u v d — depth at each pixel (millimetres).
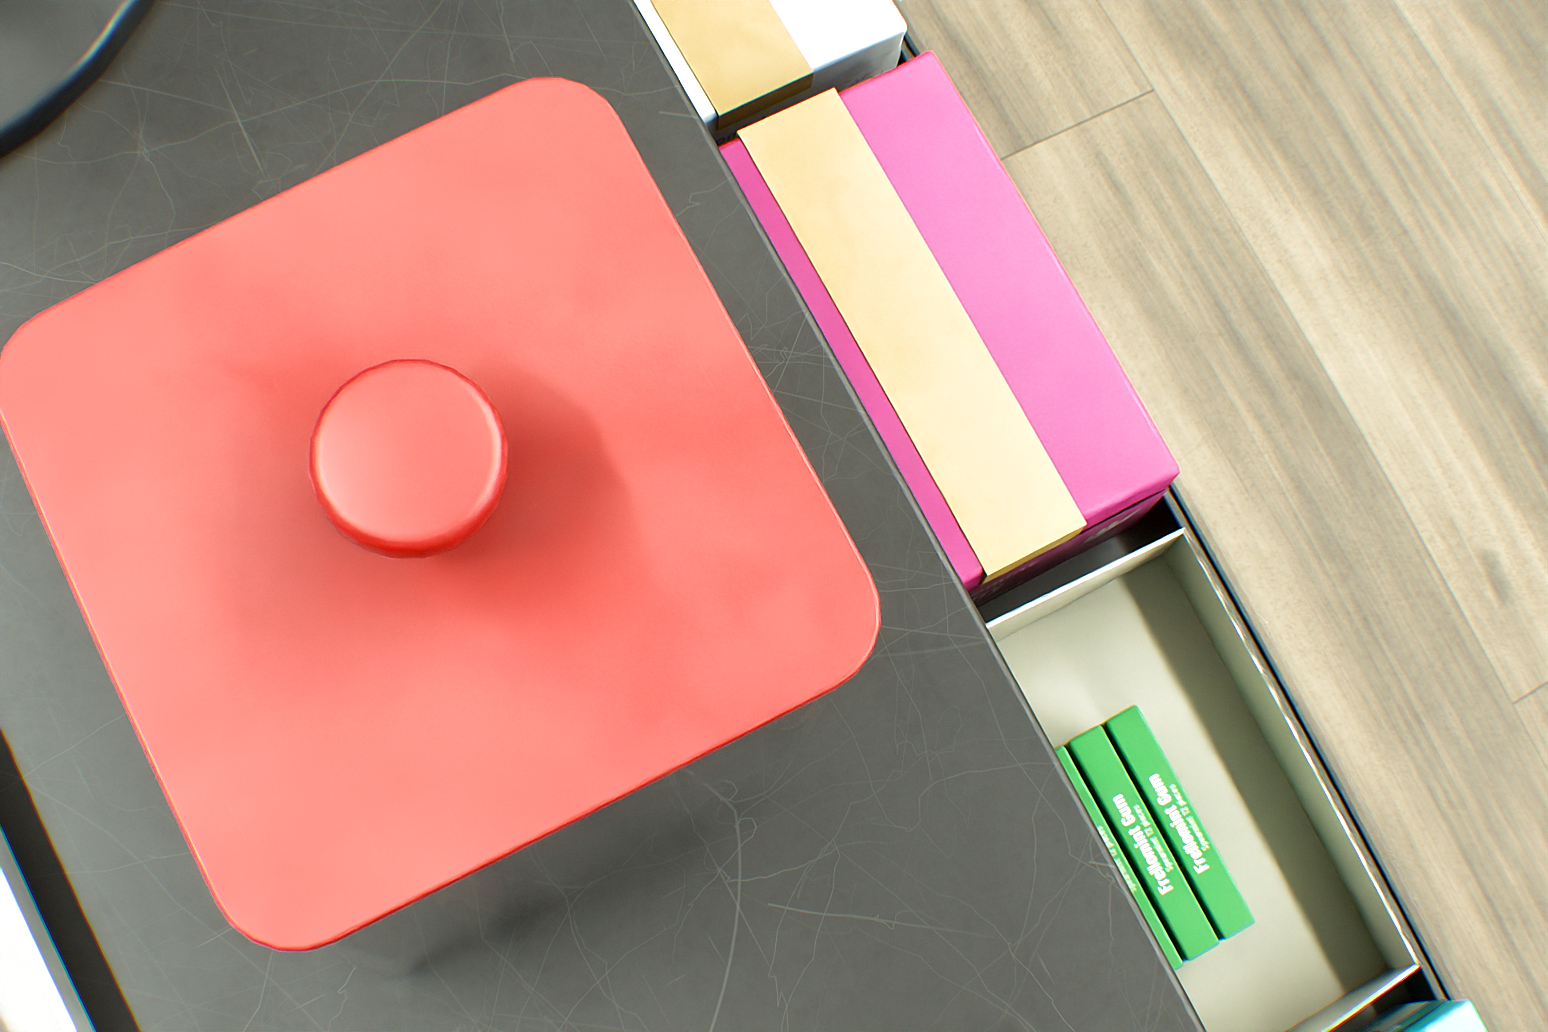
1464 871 1521
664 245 403
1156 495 704
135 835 537
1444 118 1663
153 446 388
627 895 542
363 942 534
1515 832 1530
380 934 535
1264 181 1638
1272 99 1655
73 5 573
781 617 388
